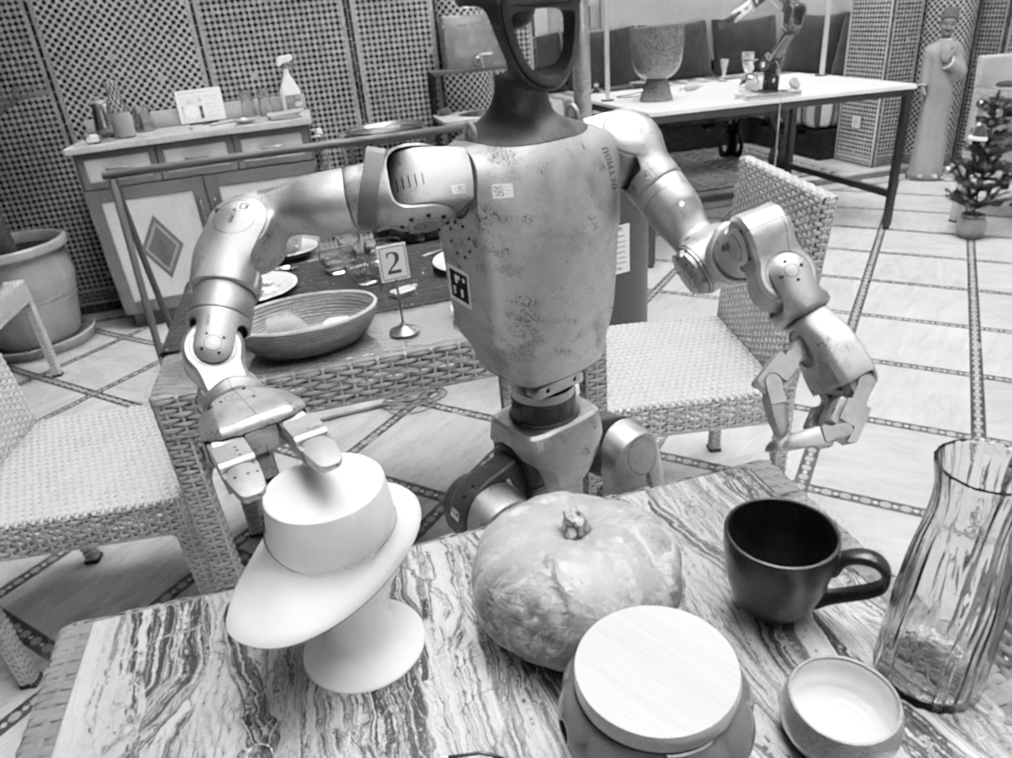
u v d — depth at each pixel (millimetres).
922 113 4795
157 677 612
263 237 701
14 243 3245
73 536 1397
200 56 3428
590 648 468
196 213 3362
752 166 1710
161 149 3194
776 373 642
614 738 421
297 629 505
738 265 688
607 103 3791
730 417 1606
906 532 1789
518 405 918
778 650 587
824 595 597
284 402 580
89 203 3209
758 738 518
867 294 3187
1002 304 2980
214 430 552
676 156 6070
